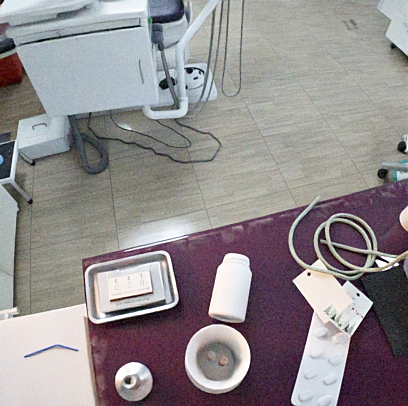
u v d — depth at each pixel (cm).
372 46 243.4
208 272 45.4
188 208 156.4
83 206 157.5
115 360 38.7
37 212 155.6
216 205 157.2
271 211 155.1
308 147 178.1
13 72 210.9
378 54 236.6
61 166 172.1
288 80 212.7
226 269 41.0
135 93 136.2
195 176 167.1
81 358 43.0
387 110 197.4
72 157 175.6
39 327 45.3
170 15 149.2
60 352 43.4
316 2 288.8
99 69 123.0
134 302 41.4
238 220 152.5
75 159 174.7
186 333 40.7
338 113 194.5
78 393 40.3
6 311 50.6
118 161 173.3
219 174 167.7
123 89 133.4
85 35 109.6
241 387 36.8
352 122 190.1
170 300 42.9
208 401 36.0
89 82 127.5
